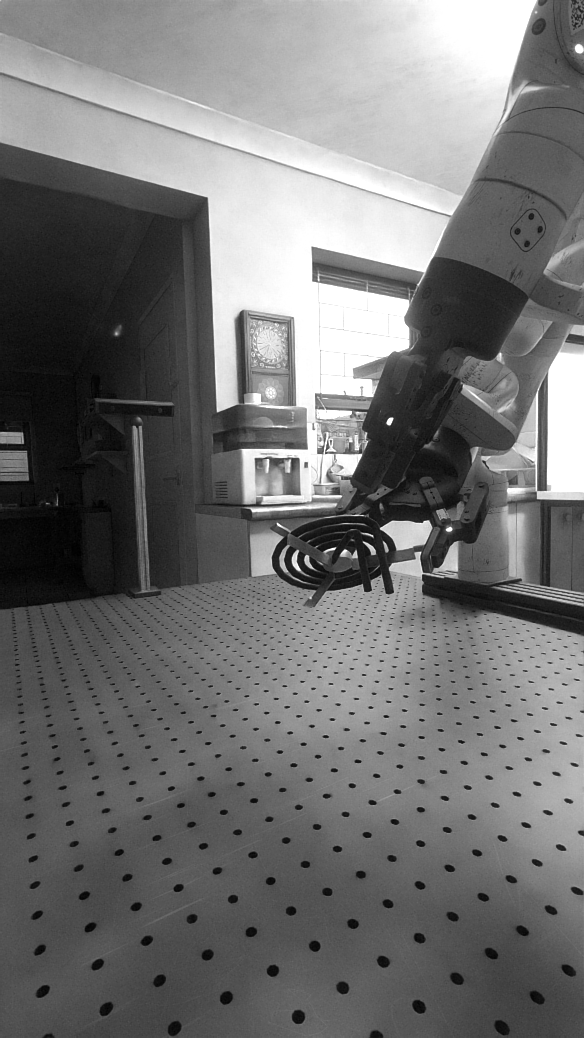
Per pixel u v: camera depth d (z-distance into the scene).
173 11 1.627
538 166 0.307
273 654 0.715
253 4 1.611
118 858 0.333
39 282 3.689
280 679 0.624
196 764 0.440
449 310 0.338
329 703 0.553
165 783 0.414
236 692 0.589
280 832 0.352
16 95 1.789
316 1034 0.225
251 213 2.229
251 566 1.677
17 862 0.333
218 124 2.101
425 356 0.350
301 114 2.085
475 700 0.550
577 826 0.351
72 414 6.437
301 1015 0.235
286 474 1.957
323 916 0.284
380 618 0.885
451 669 0.641
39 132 1.827
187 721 0.520
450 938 0.269
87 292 3.897
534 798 0.382
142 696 0.586
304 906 0.291
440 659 0.677
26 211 2.752
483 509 0.449
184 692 0.593
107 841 0.349
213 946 0.268
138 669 0.673
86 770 0.437
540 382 0.844
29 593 4.768
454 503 0.476
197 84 1.918
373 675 0.628
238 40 1.736
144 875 0.318
